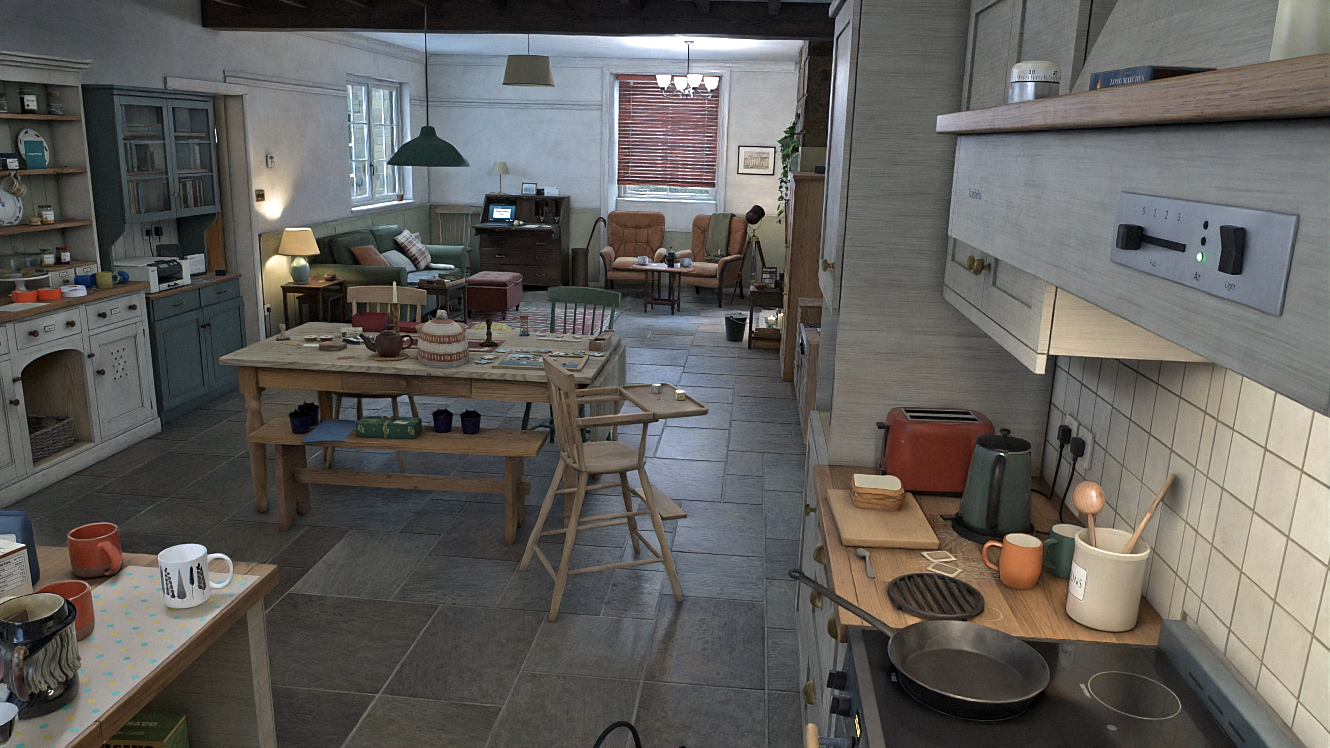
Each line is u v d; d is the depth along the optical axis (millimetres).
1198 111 609
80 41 5441
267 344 4521
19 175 4691
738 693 3109
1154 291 734
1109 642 1682
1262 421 1454
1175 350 1593
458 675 3163
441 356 4145
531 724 2910
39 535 4124
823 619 2269
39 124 5101
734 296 11214
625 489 3957
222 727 1905
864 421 2551
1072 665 1592
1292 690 1334
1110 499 2047
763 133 10945
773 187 11081
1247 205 599
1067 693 1509
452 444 4116
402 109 10728
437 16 6466
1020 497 2071
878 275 2454
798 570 1749
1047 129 1016
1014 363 2474
